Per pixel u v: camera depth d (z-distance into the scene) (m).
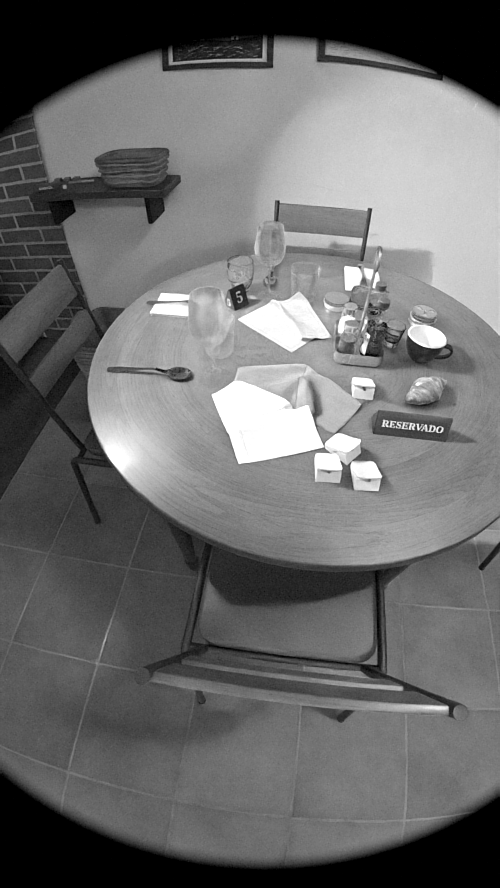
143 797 0.875
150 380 0.805
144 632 1.162
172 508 0.611
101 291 1.872
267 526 0.595
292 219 1.295
